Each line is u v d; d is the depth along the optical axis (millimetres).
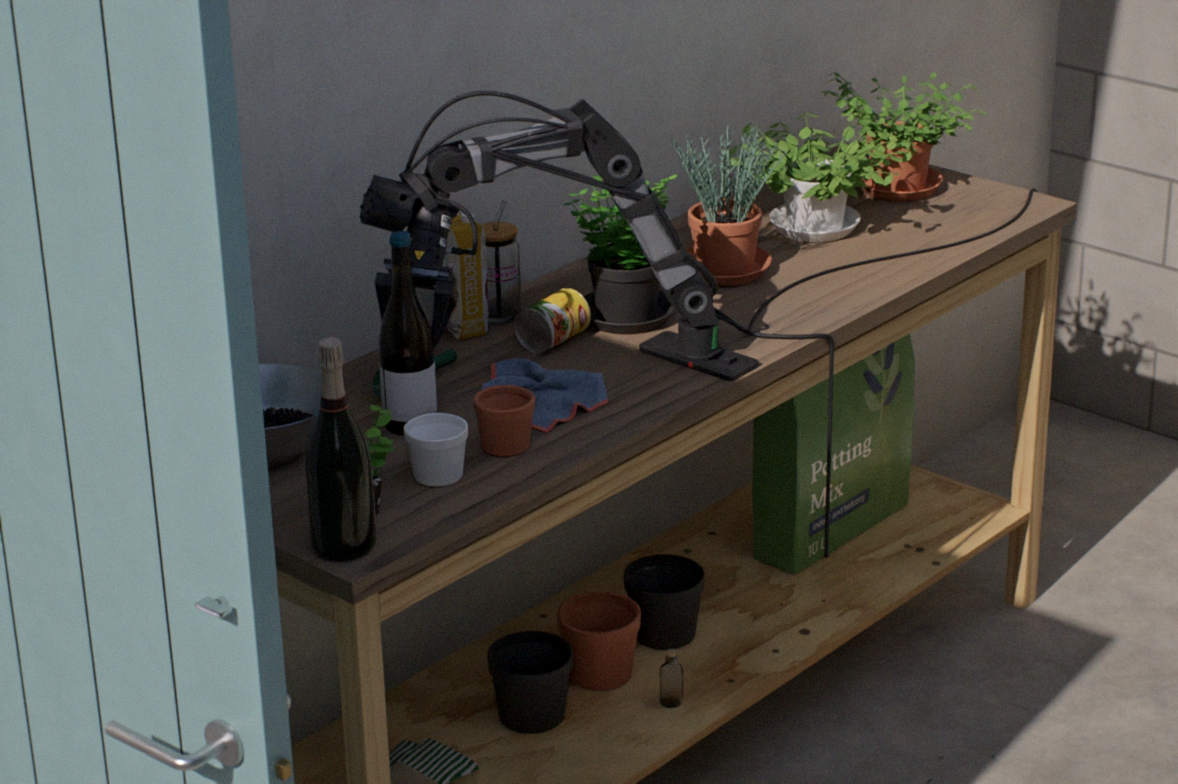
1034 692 4462
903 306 4052
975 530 4572
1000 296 5362
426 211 3589
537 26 3973
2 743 2880
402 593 3315
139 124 2315
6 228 2509
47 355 2543
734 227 4041
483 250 3858
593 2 4062
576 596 4136
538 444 3563
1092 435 5407
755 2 4398
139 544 2559
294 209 3675
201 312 2356
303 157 3660
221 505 2445
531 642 4043
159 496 2506
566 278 4130
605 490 3599
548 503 3506
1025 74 5181
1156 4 5049
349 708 3339
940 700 4444
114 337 2459
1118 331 5386
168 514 2507
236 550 2456
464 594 4237
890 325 4072
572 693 4087
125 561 2586
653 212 3672
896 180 4419
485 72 3910
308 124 3649
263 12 3520
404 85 3779
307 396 3599
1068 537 4988
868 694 4467
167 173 2314
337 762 3916
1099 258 5356
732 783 4219
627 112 4209
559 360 3829
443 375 3787
